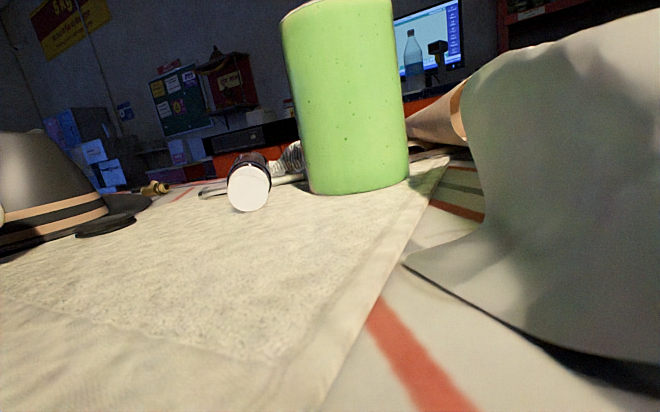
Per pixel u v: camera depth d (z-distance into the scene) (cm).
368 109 19.6
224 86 289.6
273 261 12.4
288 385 6.0
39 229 30.3
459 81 116.9
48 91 435.1
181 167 289.9
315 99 20.0
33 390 7.3
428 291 9.0
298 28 19.1
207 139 186.6
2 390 7.6
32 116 458.0
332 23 18.2
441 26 149.7
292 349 7.0
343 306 8.3
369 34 18.7
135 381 7.0
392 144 20.8
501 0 151.3
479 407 5.3
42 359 8.6
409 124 33.4
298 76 20.3
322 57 18.9
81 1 344.9
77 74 391.4
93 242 22.5
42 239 27.5
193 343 8.0
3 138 30.1
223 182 51.9
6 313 12.4
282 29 20.3
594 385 5.3
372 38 18.8
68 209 32.3
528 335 6.6
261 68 267.2
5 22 430.4
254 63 268.8
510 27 173.3
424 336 7.2
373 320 8.1
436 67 151.2
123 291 12.3
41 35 400.1
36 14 390.9
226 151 182.6
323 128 20.4
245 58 269.8
